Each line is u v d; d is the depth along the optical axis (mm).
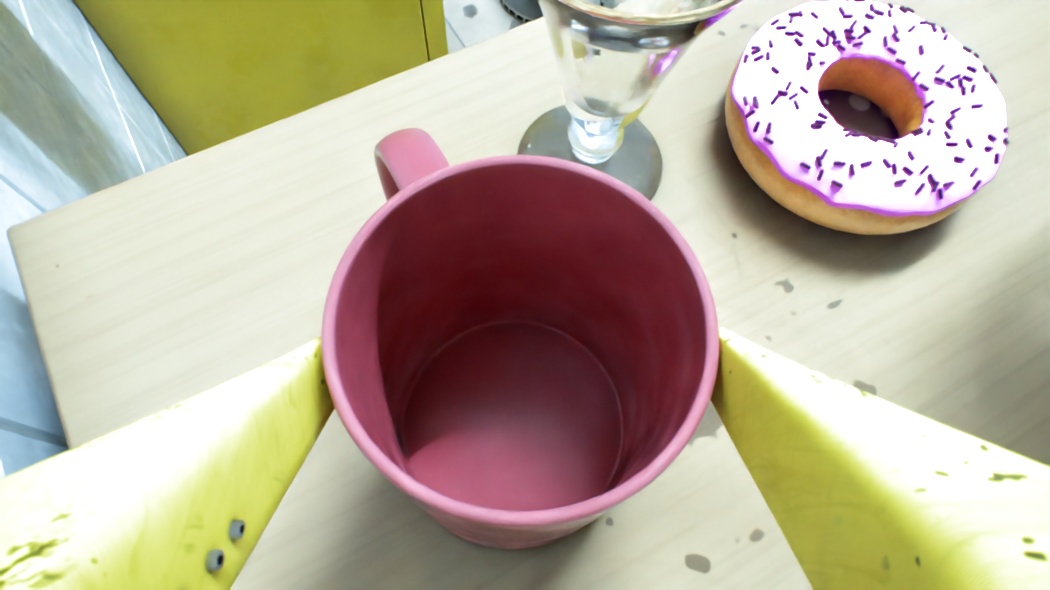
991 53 291
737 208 254
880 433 80
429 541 202
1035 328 237
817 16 248
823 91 279
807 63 240
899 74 251
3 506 68
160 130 793
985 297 242
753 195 257
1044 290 244
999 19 299
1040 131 274
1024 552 56
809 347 232
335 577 197
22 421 227
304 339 227
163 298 231
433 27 936
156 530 74
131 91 734
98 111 544
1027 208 258
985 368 231
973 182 226
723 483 212
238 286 234
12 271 272
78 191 400
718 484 212
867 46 249
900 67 249
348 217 247
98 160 474
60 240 239
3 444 211
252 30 791
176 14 727
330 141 261
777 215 253
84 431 212
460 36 1478
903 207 223
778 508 98
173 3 715
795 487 92
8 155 325
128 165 553
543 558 201
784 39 244
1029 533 58
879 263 246
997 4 303
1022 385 228
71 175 402
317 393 128
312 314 231
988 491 65
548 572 199
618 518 206
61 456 81
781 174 232
